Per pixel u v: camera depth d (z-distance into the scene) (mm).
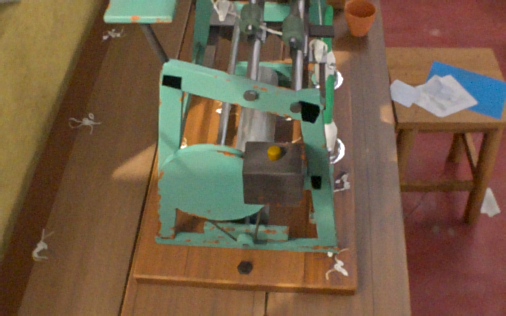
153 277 885
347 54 1227
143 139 1092
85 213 990
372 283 894
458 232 1818
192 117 1090
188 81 670
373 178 1021
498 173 1960
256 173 699
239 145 972
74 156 1071
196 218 949
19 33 1010
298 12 787
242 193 786
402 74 1615
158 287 900
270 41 1260
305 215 947
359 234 950
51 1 1138
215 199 800
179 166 755
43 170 1052
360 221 966
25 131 1058
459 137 1897
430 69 1625
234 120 1083
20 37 1015
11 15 983
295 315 864
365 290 886
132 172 1044
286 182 706
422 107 1533
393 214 972
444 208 1877
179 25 1304
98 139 1095
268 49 1244
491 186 1926
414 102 1545
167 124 724
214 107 1105
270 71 1075
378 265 913
